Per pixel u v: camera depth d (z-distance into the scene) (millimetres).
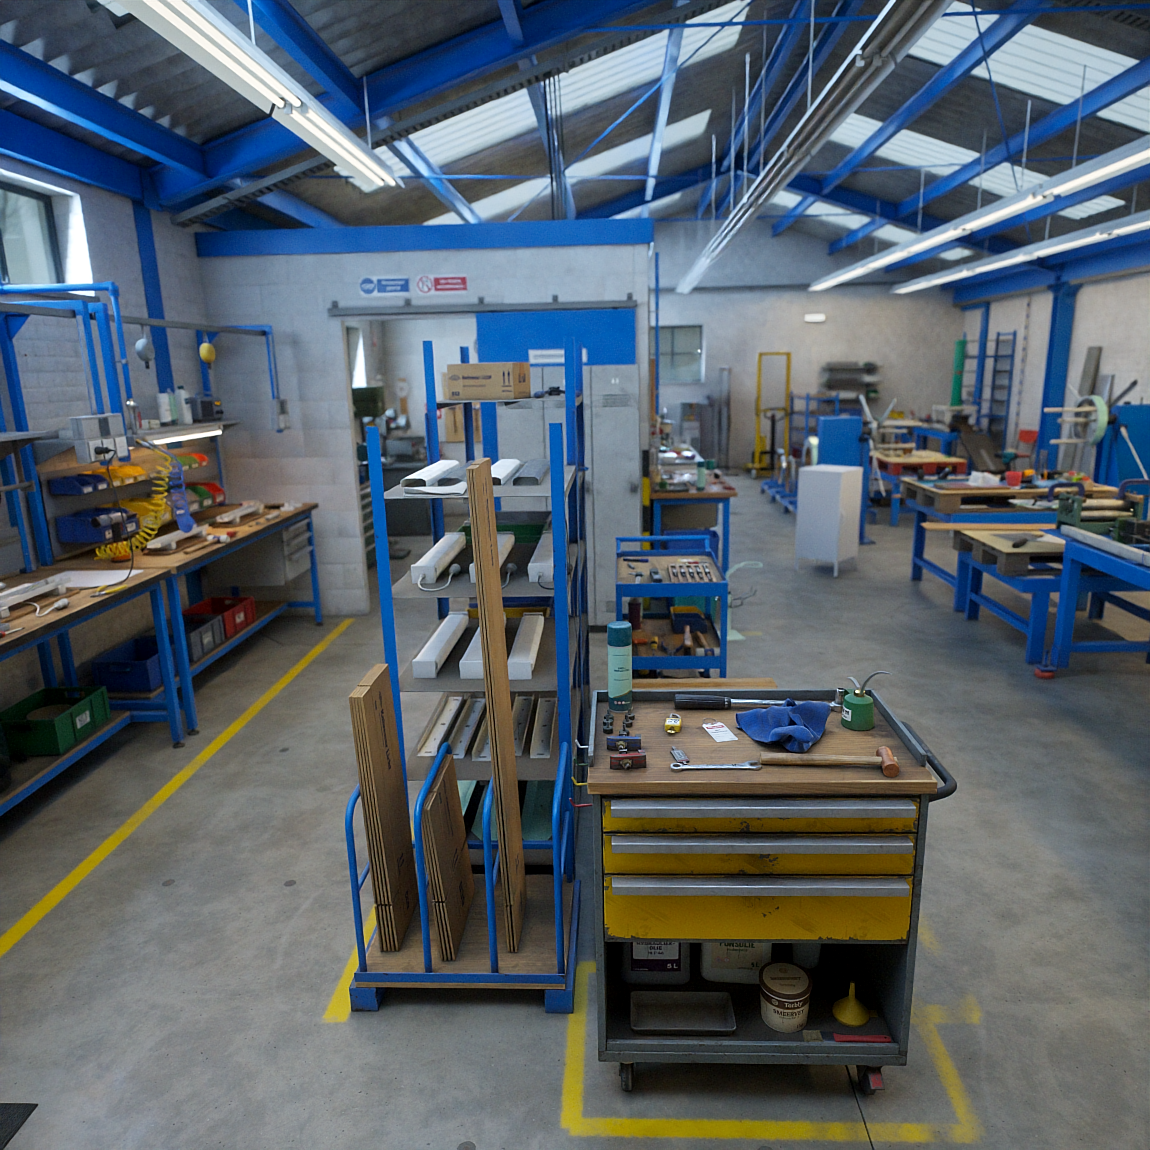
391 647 2729
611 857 1906
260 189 5237
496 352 5843
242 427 6102
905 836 1860
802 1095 2102
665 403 15010
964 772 3732
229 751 4121
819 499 7154
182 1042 2318
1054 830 3256
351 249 5733
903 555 7958
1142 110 6588
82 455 3610
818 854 1883
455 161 7274
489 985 2374
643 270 5724
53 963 2646
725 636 3641
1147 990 2422
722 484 6793
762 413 14982
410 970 2431
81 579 3821
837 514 7064
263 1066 2230
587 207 10919
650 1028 2067
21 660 4045
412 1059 2241
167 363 5384
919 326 14514
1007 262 10097
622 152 8844
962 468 9240
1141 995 2404
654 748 2011
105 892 3007
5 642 2939
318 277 5824
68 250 4600
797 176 10787
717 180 11284
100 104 4026
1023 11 4661
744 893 1876
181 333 5572
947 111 7630
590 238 5652
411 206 8008
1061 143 7519
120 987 2534
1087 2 4837
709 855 1895
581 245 5703
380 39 4628
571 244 5667
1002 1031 2287
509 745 2515
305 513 5762
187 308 5654
